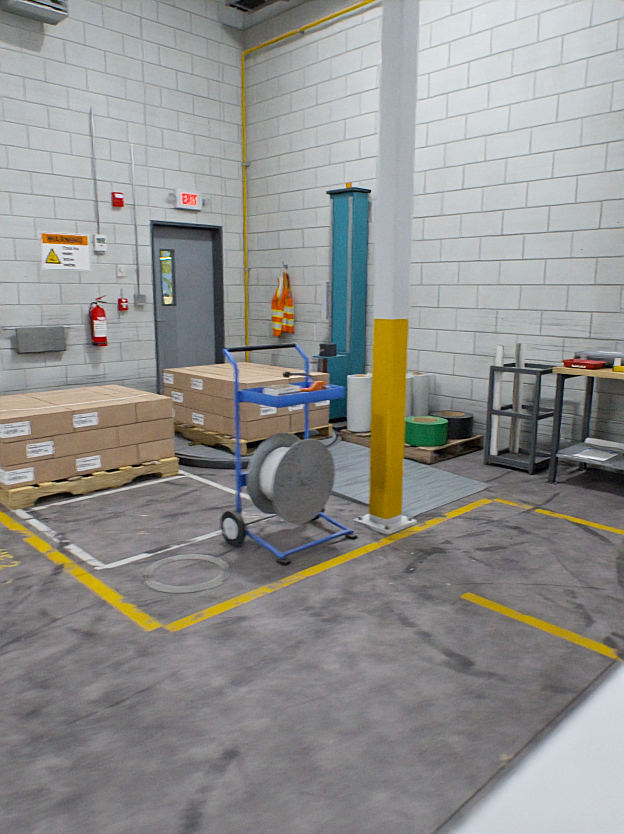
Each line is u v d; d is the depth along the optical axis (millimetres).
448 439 5518
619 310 4798
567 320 5087
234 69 7348
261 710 2151
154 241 7142
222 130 7360
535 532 3747
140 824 1691
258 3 6780
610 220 4755
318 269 6999
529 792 424
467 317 5739
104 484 4480
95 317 6498
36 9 5480
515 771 1884
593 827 376
